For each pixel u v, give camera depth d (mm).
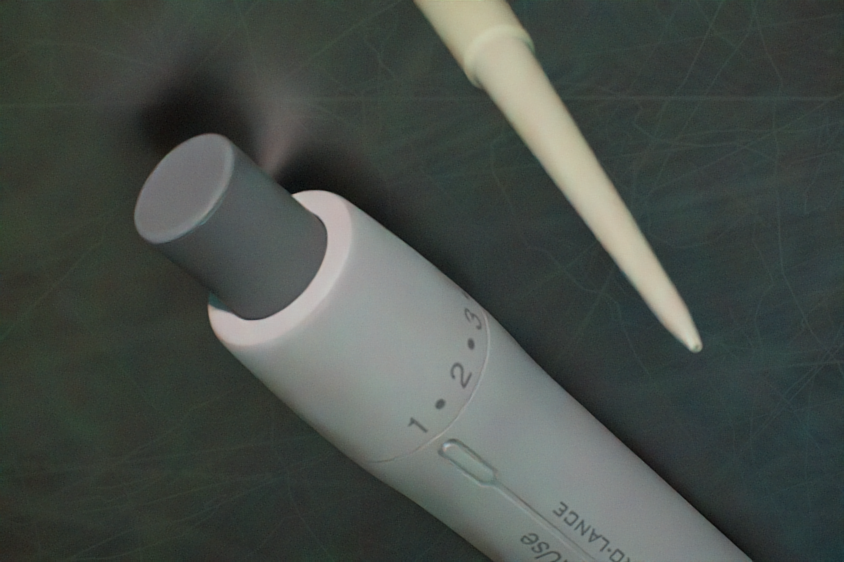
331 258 149
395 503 186
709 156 172
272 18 150
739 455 197
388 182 163
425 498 165
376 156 161
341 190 162
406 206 165
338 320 148
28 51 145
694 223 176
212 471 176
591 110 165
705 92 168
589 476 170
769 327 188
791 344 190
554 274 175
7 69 145
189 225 142
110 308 162
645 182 172
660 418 191
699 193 174
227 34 149
